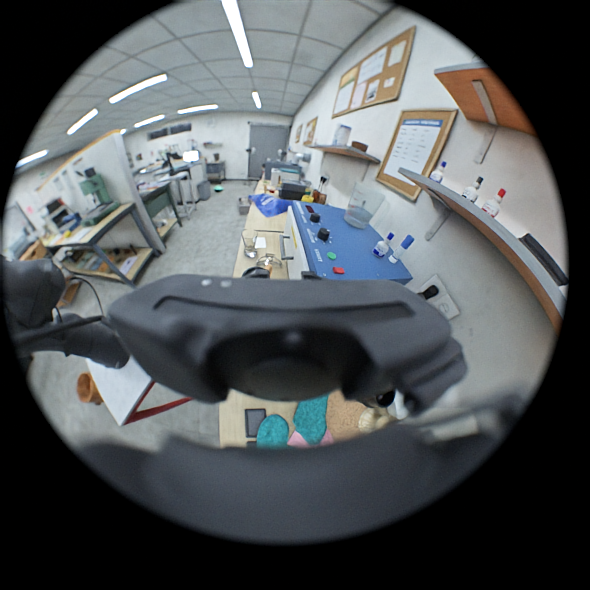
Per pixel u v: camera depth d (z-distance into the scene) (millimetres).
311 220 390
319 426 161
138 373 190
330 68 555
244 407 199
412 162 306
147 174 1790
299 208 450
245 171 4224
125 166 597
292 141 2915
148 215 1160
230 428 155
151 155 2776
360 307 61
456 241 210
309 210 452
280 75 845
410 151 297
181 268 1428
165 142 2641
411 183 339
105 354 132
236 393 220
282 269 516
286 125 3081
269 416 189
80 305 568
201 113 2296
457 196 113
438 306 255
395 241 469
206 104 1716
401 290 72
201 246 1748
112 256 1052
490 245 106
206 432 433
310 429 156
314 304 62
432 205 279
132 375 176
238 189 3638
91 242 442
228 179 4350
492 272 101
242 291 72
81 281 722
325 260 279
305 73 745
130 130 1550
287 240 510
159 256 1477
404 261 422
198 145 3130
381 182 494
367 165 576
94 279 882
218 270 1516
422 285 327
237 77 851
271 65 625
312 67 603
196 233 1935
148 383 186
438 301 257
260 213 810
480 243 135
